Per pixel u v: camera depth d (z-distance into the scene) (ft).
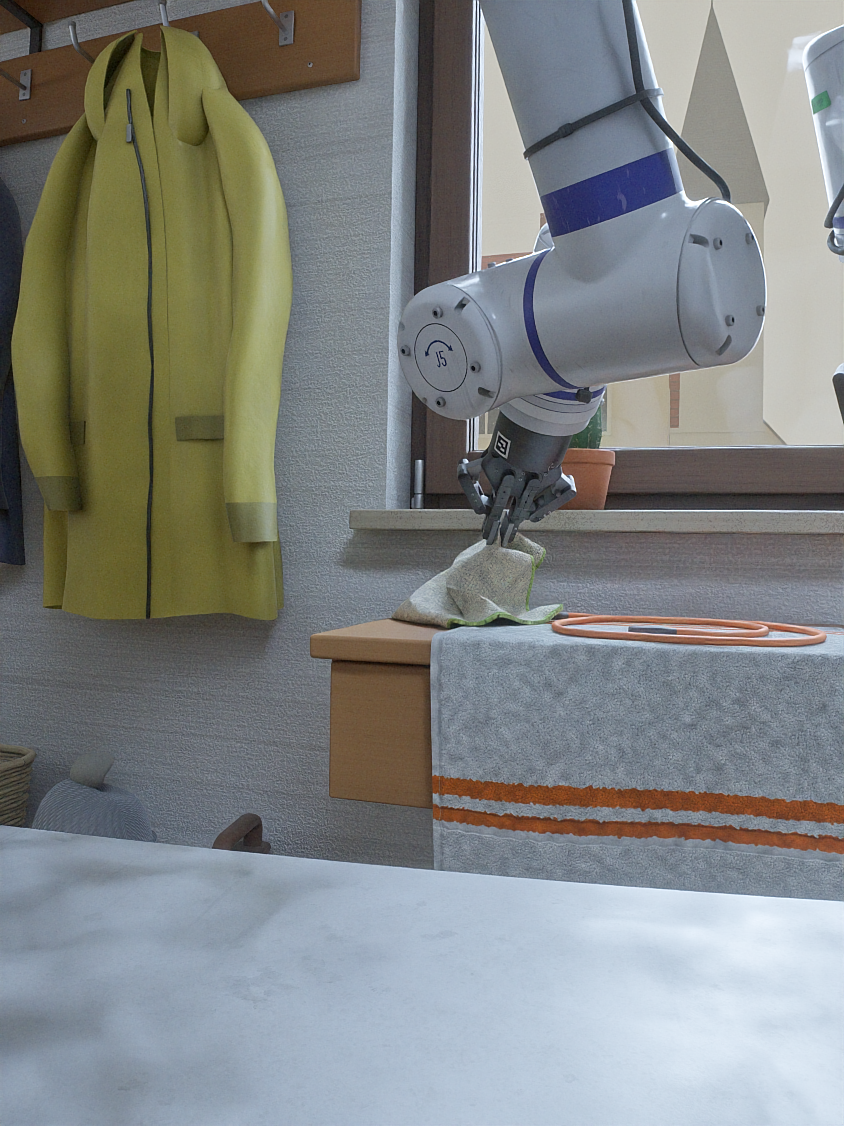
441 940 0.650
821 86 1.697
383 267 3.613
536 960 0.619
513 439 2.502
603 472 3.264
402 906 0.713
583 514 3.165
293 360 3.743
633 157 1.498
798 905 0.719
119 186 3.466
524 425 2.414
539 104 1.502
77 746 4.105
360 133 3.645
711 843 2.012
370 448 3.633
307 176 3.723
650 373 1.698
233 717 3.838
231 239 3.431
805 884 1.945
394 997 0.563
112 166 3.462
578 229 1.583
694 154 1.515
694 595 3.231
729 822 2.000
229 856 0.821
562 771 2.081
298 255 3.736
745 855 1.990
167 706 3.945
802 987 0.577
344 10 3.598
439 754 2.248
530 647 2.189
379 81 3.618
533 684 2.146
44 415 3.549
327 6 3.623
